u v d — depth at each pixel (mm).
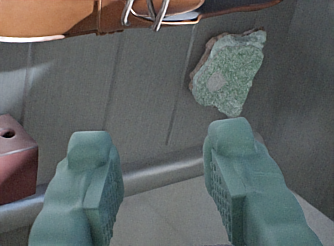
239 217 203
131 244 1118
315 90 697
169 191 1010
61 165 226
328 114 688
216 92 638
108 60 561
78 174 218
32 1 420
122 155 639
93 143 220
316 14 681
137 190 648
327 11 669
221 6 502
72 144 221
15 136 492
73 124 574
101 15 439
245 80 661
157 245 1057
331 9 665
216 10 494
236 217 203
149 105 627
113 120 604
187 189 974
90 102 573
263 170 212
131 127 626
